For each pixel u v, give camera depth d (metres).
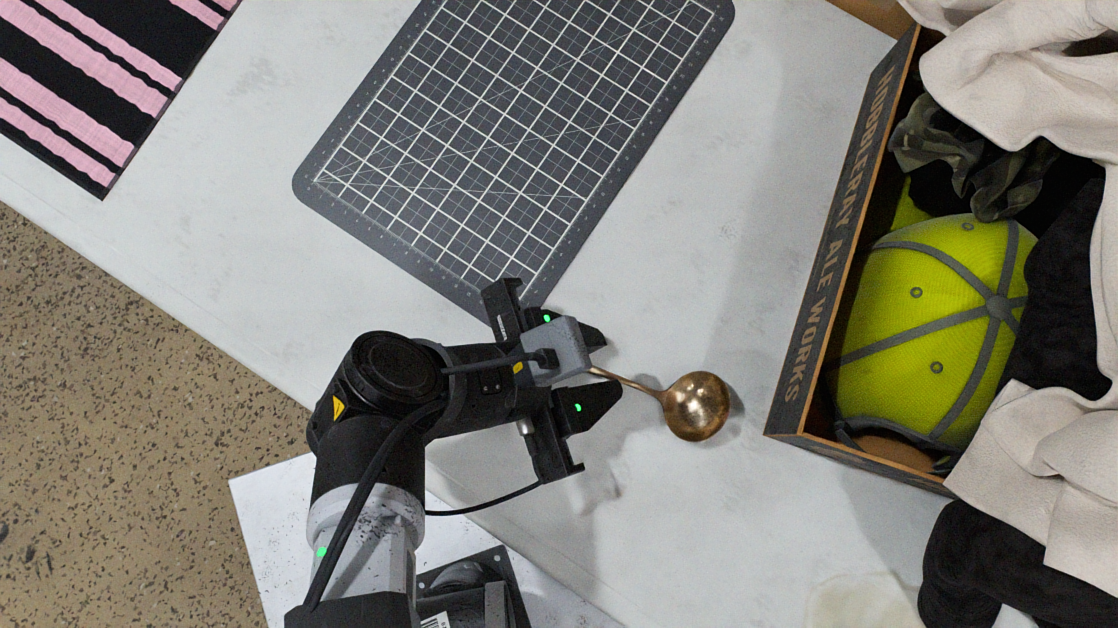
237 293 0.666
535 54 0.694
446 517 0.709
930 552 0.576
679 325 0.661
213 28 0.699
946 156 0.535
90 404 1.389
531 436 0.547
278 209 0.677
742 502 0.640
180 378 1.395
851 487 0.642
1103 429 0.442
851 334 0.595
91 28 0.699
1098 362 0.485
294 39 0.699
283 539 0.707
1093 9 0.494
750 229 0.673
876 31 0.699
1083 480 0.450
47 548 1.354
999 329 0.539
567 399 0.565
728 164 0.682
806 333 0.615
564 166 0.679
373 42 0.699
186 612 1.338
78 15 0.701
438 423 0.469
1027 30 0.510
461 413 0.487
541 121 0.685
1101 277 0.482
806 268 0.668
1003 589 0.517
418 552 0.705
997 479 0.530
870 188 0.580
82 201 0.678
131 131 0.685
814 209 0.676
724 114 0.688
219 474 1.371
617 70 0.691
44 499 1.366
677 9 0.699
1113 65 0.508
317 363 0.658
